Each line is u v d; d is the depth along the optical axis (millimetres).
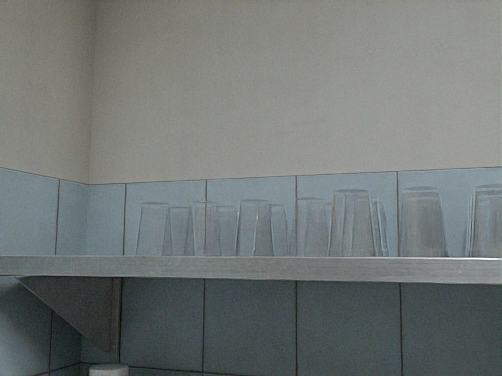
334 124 1073
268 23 1146
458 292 962
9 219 1014
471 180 978
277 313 1064
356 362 1004
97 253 1214
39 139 1097
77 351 1185
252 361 1068
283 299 1063
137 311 1164
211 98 1168
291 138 1099
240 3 1174
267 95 1127
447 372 952
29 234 1061
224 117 1153
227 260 758
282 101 1115
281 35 1133
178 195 1166
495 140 973
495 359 930
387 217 1018
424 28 1039
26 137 1063
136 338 1157
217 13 1189
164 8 1235
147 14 1248
